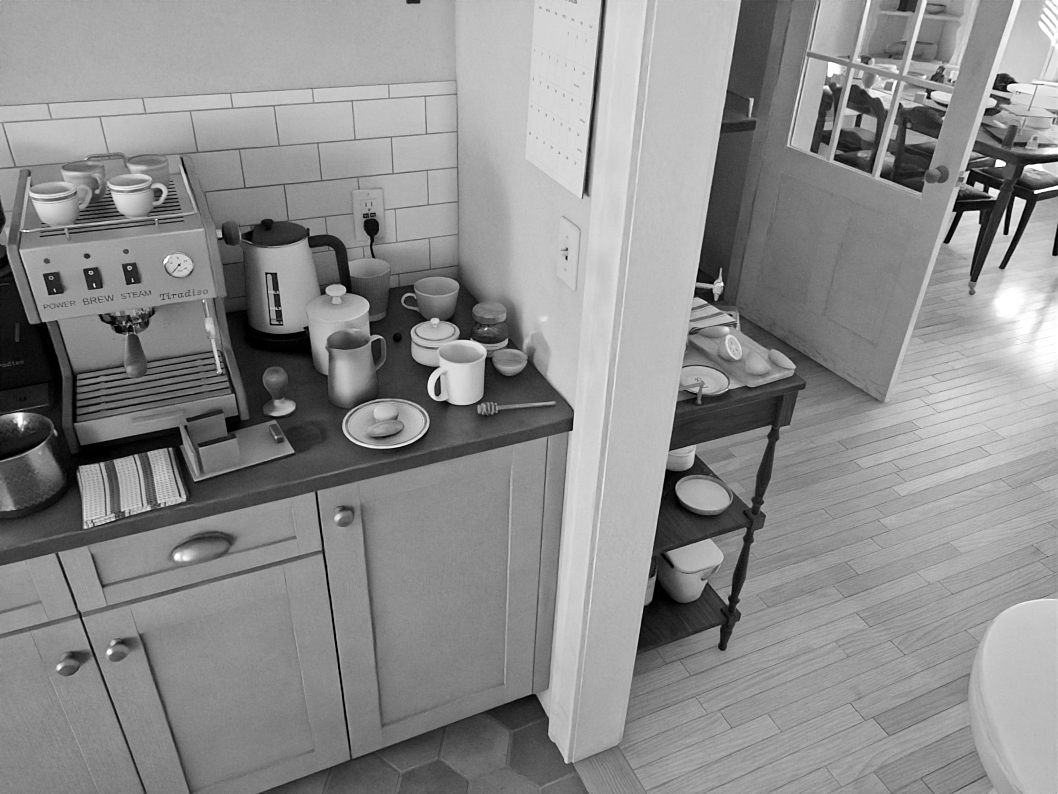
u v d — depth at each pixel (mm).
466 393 1509
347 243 1828
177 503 1265
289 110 1635
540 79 1360
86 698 1411
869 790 1900
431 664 1761
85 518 1217
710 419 1717
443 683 1812
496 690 1894
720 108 1179
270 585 1454
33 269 1181
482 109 1651
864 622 2331
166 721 1515
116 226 1246
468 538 1614
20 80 1433
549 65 1323
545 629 1854
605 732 1919
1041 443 3121
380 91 1690
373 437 1417
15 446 1223
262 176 1678
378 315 1785
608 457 1446
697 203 1243
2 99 1436
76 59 1452
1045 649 1566
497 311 1647
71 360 1422
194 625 1439
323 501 1409
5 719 1372
